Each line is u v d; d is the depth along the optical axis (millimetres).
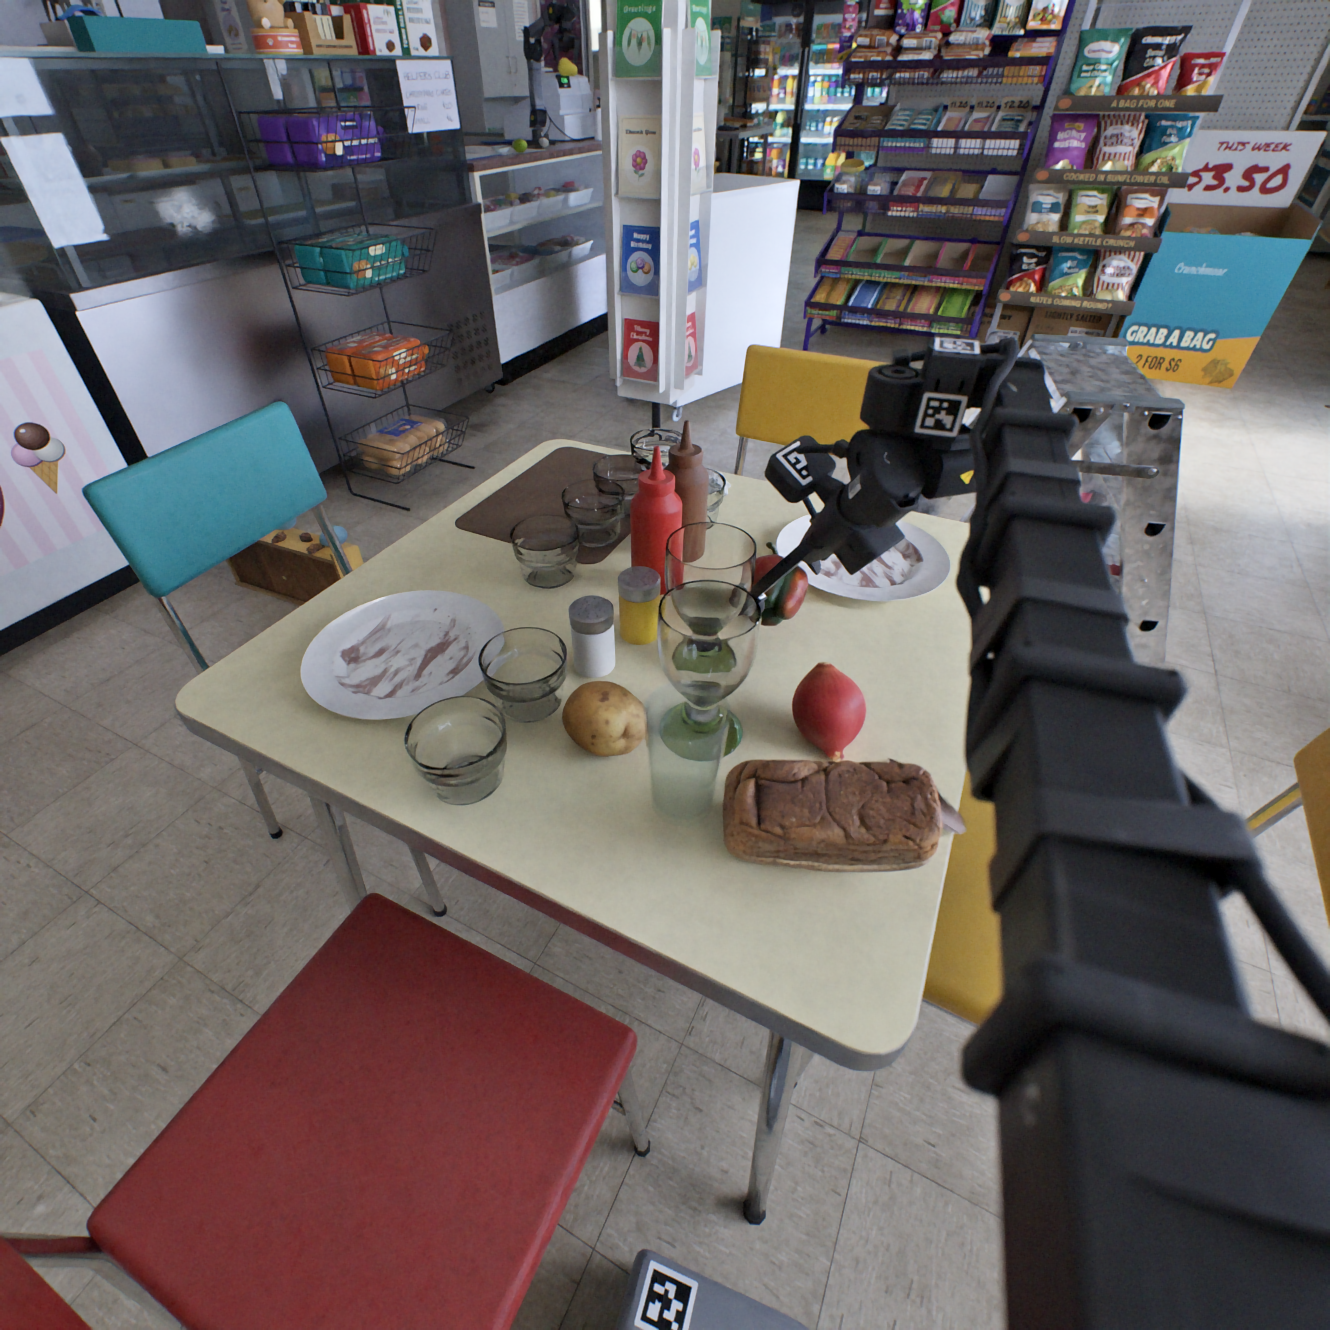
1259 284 3173
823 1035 482
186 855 1456
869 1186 1006
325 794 670
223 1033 1182
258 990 1237
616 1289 925
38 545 1950
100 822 1524
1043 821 192
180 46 1953
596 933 560
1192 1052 141
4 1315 395
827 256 3704
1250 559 2255
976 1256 944
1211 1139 131
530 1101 683
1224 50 2909
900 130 3204
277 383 2444
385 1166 644
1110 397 1304
